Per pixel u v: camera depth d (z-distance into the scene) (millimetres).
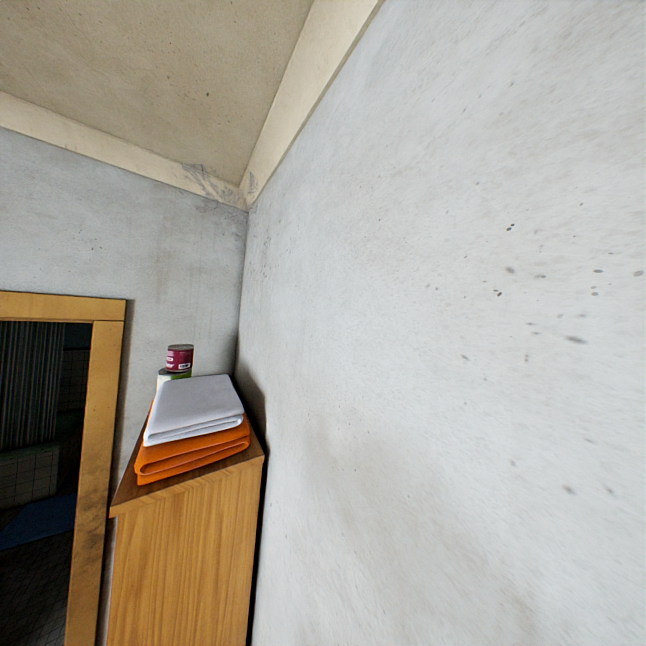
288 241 538
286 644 385
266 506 523
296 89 469
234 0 352
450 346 183
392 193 253
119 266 771
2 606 1221
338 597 278
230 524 478
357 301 292
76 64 478
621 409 109
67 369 2384
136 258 797
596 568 112
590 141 125
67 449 2025
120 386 792
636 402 106
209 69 462
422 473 195
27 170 641
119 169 757
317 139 440
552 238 135
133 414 819
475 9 188
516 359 146
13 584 1314
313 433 363
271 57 428
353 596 256
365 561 244
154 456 400
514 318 148
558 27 141
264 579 497
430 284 203
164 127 634
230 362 1017
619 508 107
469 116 185
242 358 891
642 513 102
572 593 118
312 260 417
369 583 237
